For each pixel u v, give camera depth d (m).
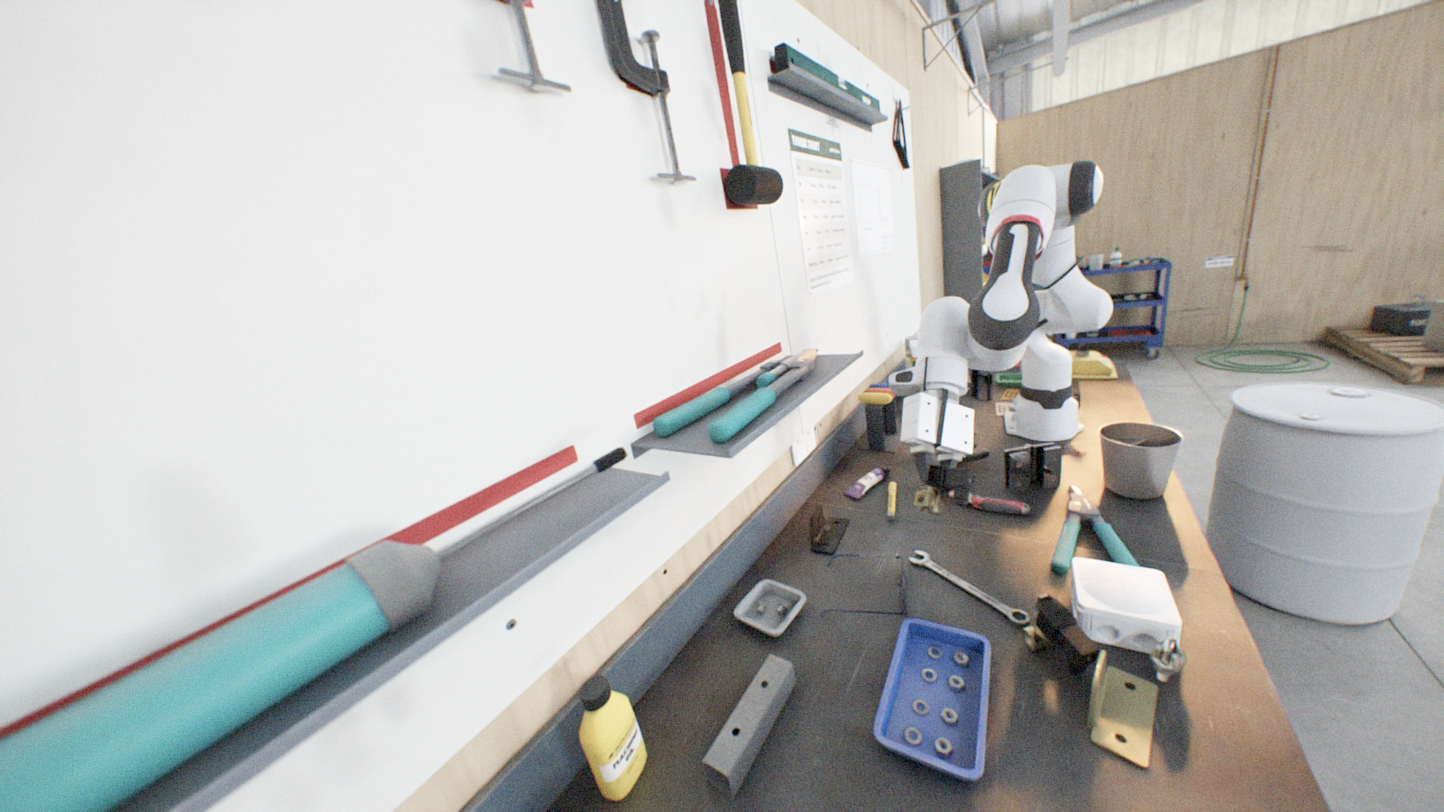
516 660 0.482
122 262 0.271
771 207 0.894
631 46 0.589
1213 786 0.455
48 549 0.253
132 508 0.276
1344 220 3.580
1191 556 0.739
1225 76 3.650
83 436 0.261
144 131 0.276
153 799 0.227
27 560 0.248
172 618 0.290
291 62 0.328
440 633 0.303
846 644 0.689
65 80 0.254
